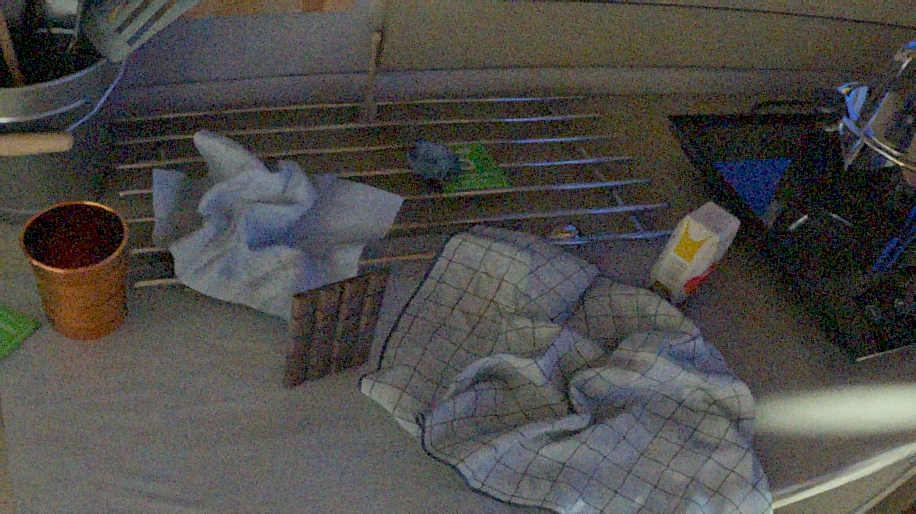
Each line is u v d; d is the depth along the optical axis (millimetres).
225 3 762
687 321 720
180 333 678
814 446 706
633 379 673
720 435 677
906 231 842
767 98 1132
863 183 814
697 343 700
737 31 1007
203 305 703
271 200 725
